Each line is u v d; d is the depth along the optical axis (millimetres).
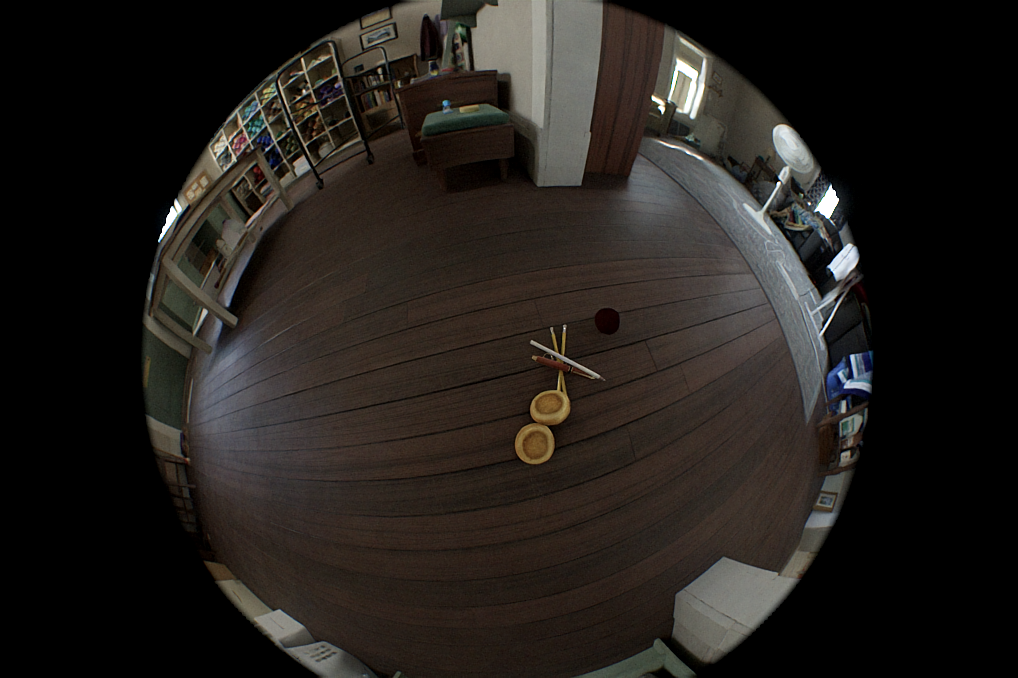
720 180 1089
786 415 359
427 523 358
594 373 415
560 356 447
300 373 476
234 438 387
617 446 402
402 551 330
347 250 638
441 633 237
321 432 420
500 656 202
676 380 442
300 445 405
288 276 637
